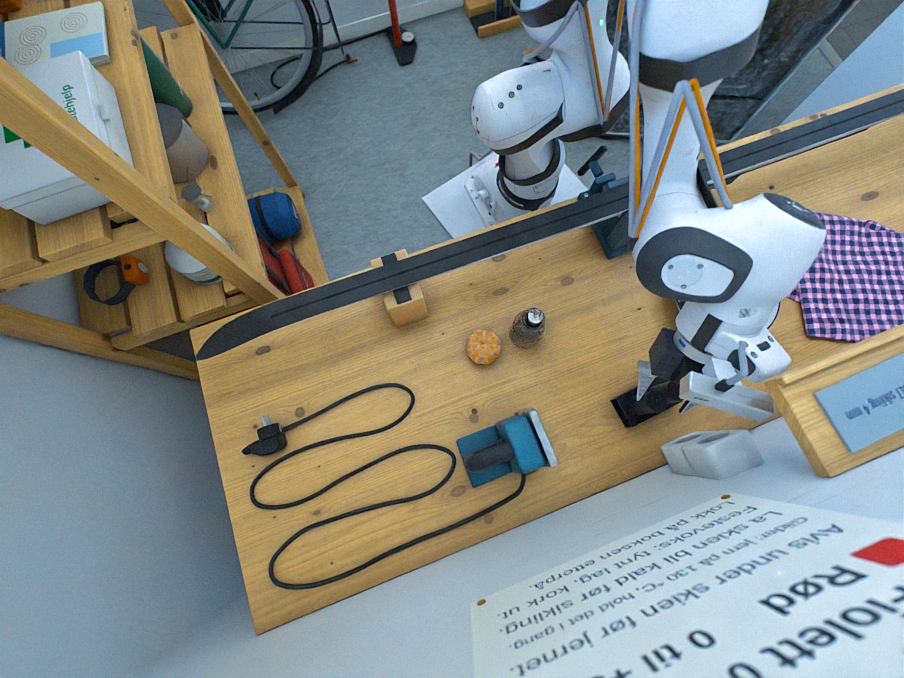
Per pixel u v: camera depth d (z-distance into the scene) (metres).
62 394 0.771
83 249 0.585
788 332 0.745
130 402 0.930
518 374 0.727
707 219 0.447
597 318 0.753
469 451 0.684
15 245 0.572
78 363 0.831
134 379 0.968
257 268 0.886
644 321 0.751
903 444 0.399
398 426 0.705
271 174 1.842
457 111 1.926
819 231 0.417
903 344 0.424
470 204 0.994
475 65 1.993
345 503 0.674
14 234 0.576
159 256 0.894
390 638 0.425
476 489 0.679
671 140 0.397
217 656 0.606
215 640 0.706
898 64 1.307
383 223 1.780
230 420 0.708
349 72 1.984
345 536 0.661
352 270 1.725
